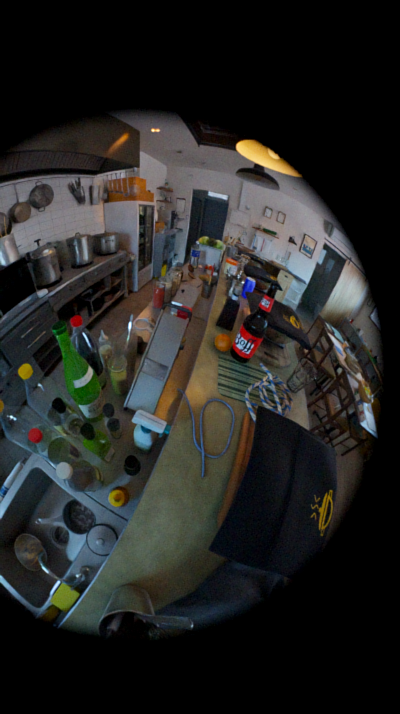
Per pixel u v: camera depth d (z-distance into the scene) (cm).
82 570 28.9
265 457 21.1
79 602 14.6
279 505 16.2
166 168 210.0
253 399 43.8
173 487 31.5
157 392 60.2
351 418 78.4
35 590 24.7
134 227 196.3
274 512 15.7
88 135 48.4
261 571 15.4
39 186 87.2
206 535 24.6
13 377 125.8
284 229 187.1
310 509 13.8
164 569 20.8
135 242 214.3
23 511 47.3
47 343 174.6
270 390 45.5
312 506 14.0
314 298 305.7
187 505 29.0
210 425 39.9
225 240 273.2
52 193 104.6
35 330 132.5
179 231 295.0
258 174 35.9
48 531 50.5
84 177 125.6
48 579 34.9
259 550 12.8
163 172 211.2
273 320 45.8
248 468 21.0
